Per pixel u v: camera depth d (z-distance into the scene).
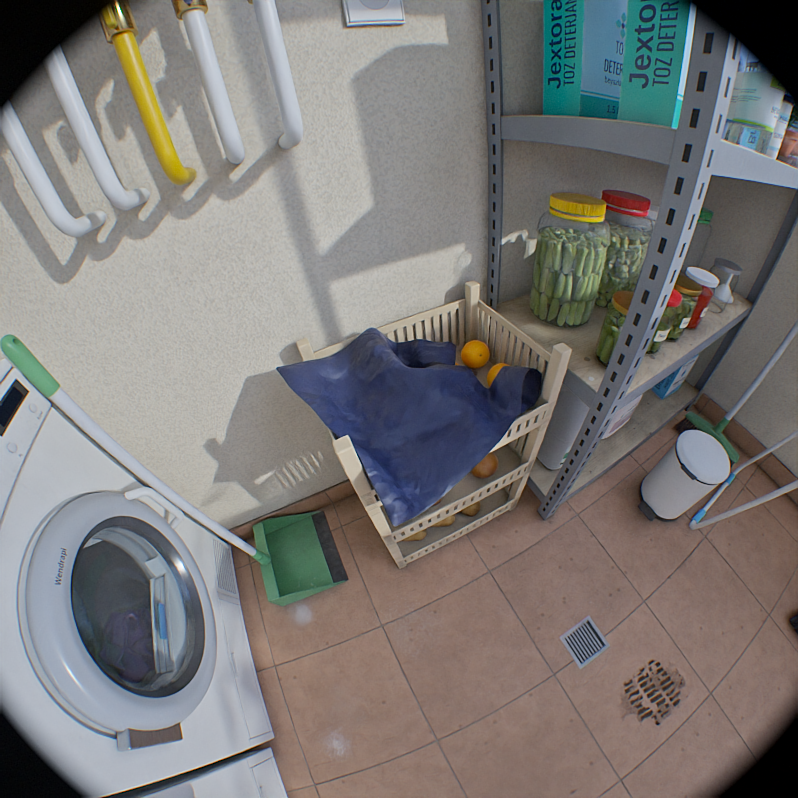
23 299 0.297
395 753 0.519
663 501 0.752
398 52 0.315
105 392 0.466
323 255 0.510
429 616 0.750
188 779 0.297
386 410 0.553
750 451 0.840
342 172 0.424
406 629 0.733
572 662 0.605
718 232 0.703
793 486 0.406
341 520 0.974
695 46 0.133
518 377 0.533
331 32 0.268
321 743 0.542
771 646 0.453
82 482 0.423
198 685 0.405
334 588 0.829
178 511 0.588
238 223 0.412
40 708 0.166
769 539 0.643
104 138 0.241
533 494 0.944
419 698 0.608
